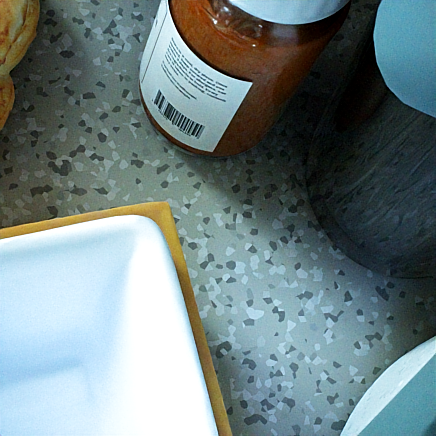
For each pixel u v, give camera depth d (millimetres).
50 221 267
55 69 318
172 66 279
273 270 315
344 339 313
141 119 319
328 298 316
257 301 311
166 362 253
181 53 270
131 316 262
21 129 311
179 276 270
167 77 285
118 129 317
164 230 273
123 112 319
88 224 255
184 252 310
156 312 255
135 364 263
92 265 259
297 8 235
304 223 321
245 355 305
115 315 268
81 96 317
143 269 257
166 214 274
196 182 317
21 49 293
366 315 317
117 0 329
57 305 266
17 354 269
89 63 321
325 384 308
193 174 318
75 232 254
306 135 329
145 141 318
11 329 267
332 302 316
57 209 306
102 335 273
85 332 274
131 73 323
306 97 333
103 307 270
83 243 254
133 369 263
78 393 267
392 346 316
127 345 265
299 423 303
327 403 307
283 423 302
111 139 316
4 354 269
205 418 247
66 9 324
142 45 326
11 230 264
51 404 265
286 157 326
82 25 324
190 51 265
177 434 251
